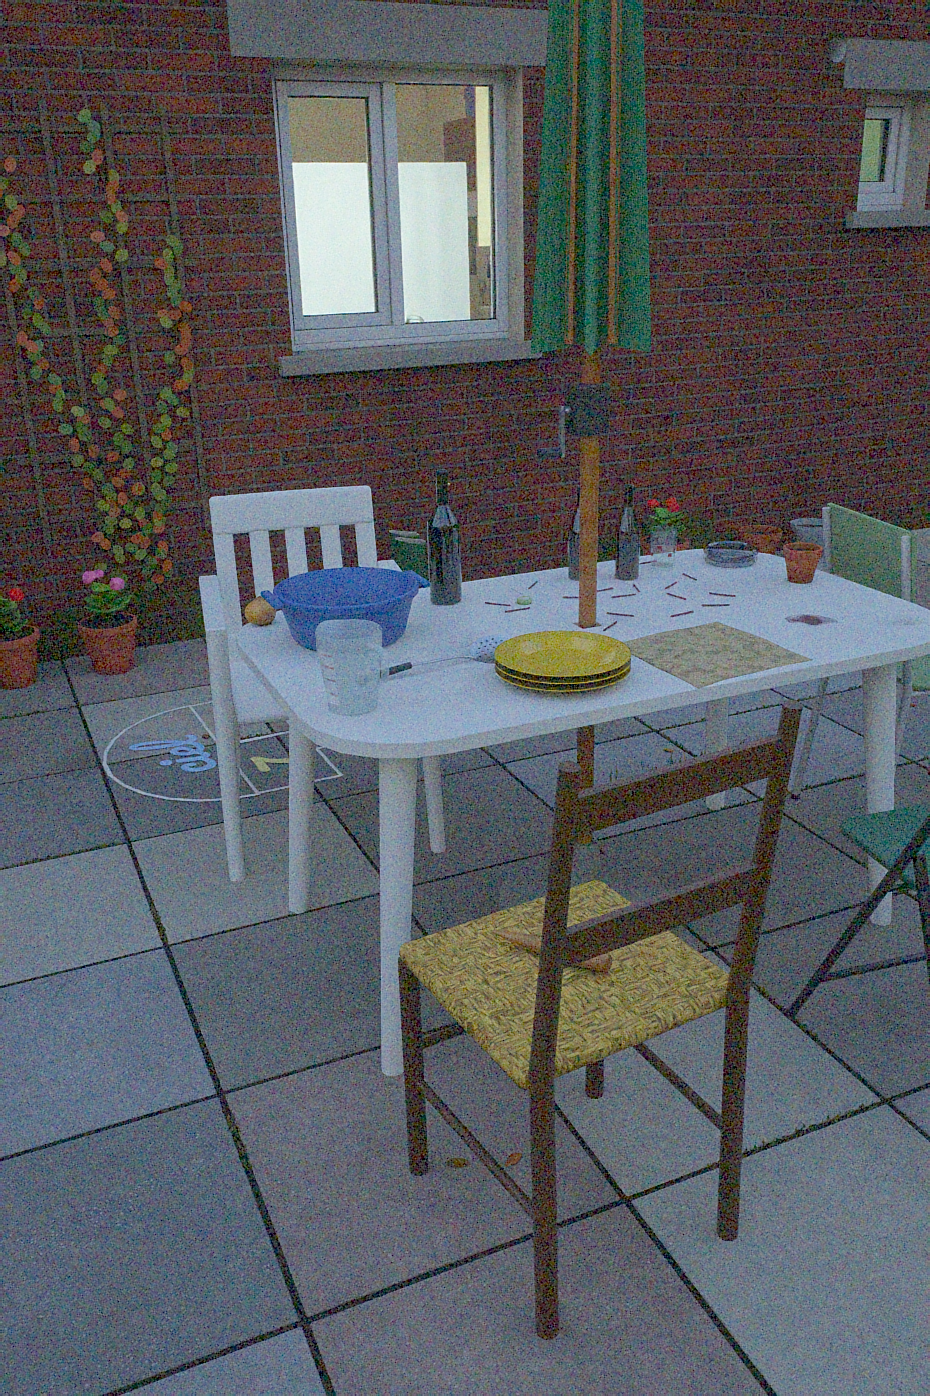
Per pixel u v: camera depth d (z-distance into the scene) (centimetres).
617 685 215.4
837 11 498.6
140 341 429.6
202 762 362.0
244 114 418.7
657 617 252.6
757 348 537.7
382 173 460.2
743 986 169.1
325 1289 179.0
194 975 256.7
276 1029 238.4
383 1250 185.6
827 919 271.1
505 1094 218.6
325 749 368.4
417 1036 189.9
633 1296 176.5
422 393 479.8
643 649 233.1
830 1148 203.6
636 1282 178.8
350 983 252.5
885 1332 169.6
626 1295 176.7
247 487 463.4
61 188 403.1
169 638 470.7
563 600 266.0
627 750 362.1
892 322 563.7
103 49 394.6
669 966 177.9
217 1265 183.9
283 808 331.4
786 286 533.1
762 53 491.1
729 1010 171.6
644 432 528.2
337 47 423.3
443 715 204.1
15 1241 189.3
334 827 319.4
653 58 472.8
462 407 488.9
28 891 292.0
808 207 524.2
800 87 503.3
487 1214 191.9
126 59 398.3
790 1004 241.9
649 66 473.2
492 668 225.5
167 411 441.5
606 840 308.8
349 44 424.6
